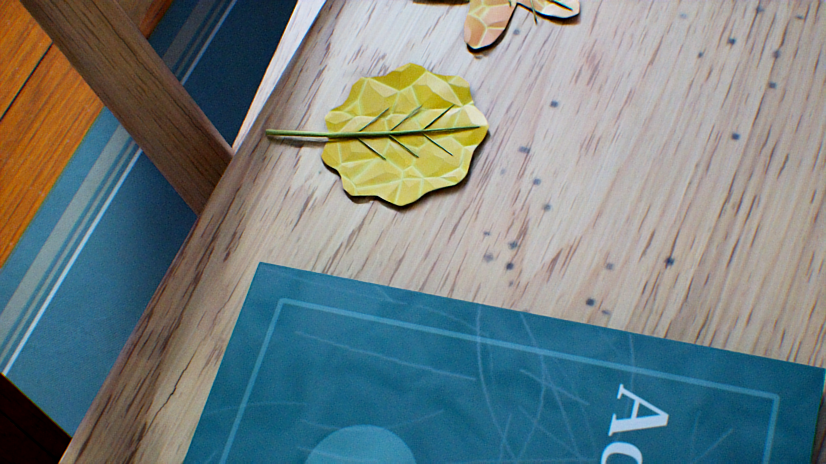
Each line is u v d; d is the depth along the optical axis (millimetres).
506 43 465
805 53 442
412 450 377
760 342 391
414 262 425
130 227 1363
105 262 1345
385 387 388
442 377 387
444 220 431
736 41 450
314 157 453
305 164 452
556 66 456
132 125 480
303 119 462
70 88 1482
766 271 403
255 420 390
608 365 380
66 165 1420
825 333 389
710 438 364
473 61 463
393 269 425
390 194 438
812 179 417
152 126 480
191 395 413
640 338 383
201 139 498
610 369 380
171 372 419
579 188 429
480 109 452
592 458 367
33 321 1323
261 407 391
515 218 427
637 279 409
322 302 407
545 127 444
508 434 375
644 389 375
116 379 421
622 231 419
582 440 370
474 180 437
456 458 373
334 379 392
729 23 454
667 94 443
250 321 407
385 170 444
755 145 427
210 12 1500
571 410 375
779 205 414
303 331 402
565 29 464
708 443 363
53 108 1471
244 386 396
